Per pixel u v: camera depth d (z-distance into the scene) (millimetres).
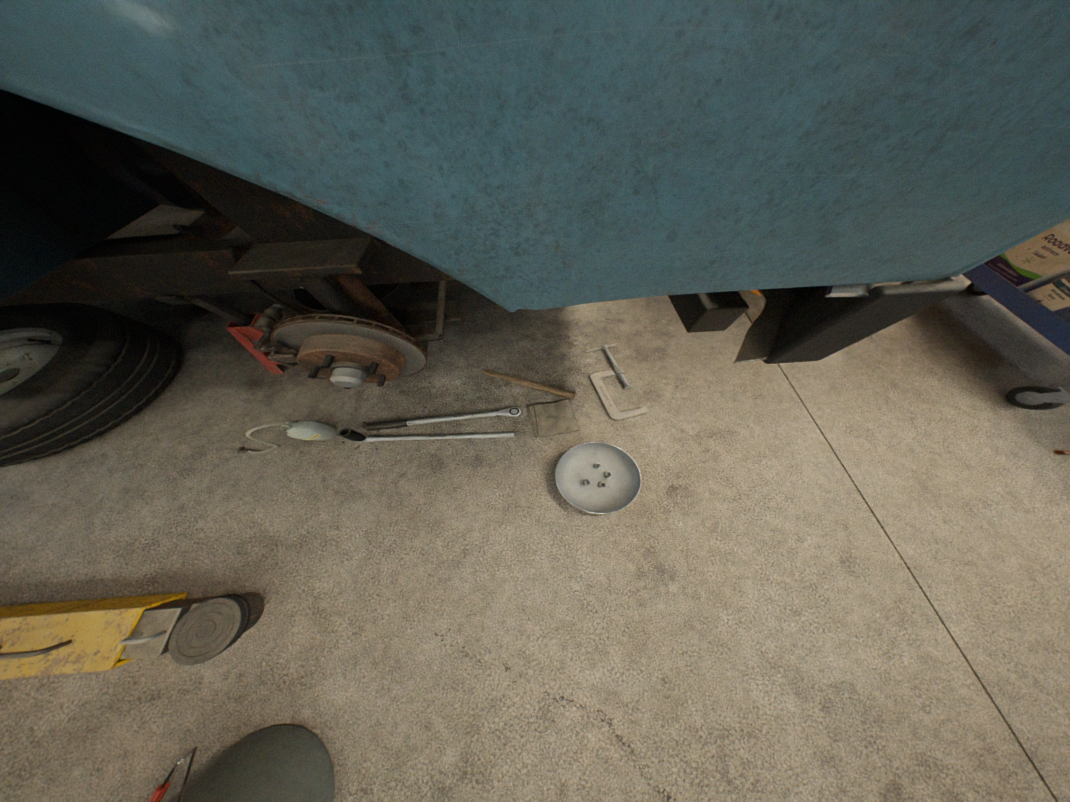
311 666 577
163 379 893
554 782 501
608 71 100
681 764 512
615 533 707
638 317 1098
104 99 95
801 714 546
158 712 543
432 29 88
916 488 768
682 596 641
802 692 562
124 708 545
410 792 494
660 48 95
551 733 531
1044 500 753
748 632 609
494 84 101
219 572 660
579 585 651
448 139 116
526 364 977
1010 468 798
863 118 118
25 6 77
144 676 568
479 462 798
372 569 665
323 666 577
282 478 772
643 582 654
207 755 515
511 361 984
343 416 870
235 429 846
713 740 528
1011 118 122
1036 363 992
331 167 119
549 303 218
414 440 831
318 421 861
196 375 946
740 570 668
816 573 665
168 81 92
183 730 531
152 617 536
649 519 724
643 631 609
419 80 99
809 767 511
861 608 631
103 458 798
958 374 965
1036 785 502
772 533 709
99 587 644
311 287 458
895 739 530
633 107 110
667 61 98
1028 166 142
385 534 703
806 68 102
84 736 526
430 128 112
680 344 1028
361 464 793
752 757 517
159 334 950
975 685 568
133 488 757
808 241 182
